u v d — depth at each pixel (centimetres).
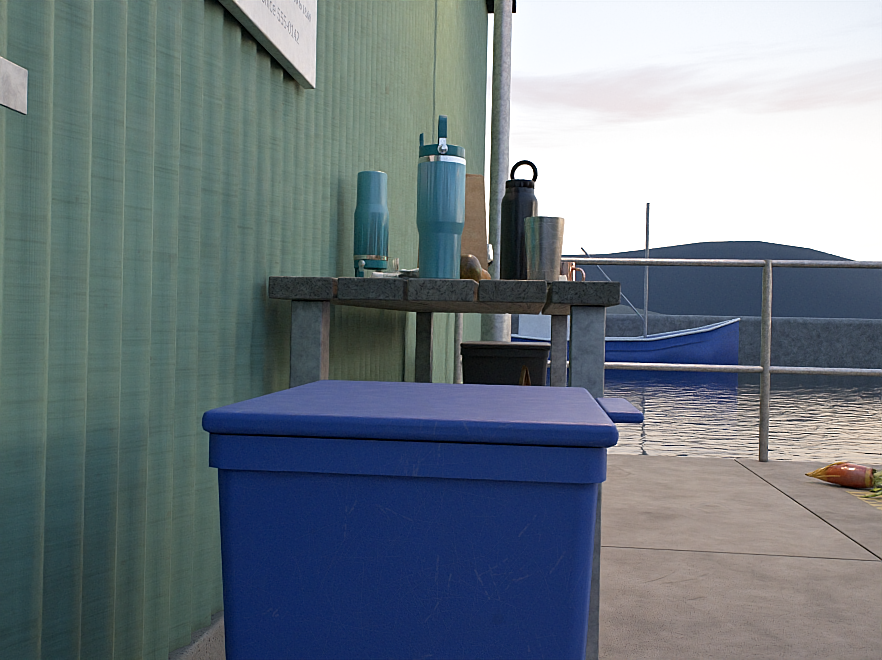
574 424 70.9
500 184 384.1
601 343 146.8
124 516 103.5
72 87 89.2
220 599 134.9
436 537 73.2
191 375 120.4
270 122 156.3
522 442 71.2
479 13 671.7
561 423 71.1
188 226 119.5
